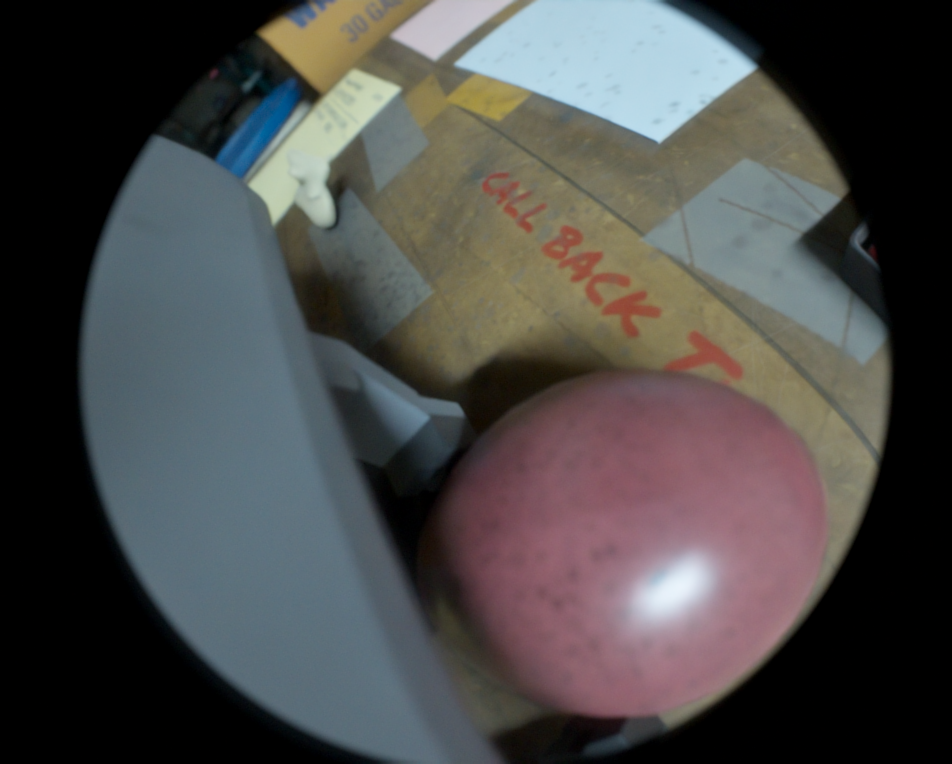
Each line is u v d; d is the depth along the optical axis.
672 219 0.115
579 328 0.119
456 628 0.052
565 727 0.058
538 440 0.050
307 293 0.228
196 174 0.058
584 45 0.178
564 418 0.051
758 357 0.088
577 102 0.161
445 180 0.194
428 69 0.279
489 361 0.133
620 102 0.147
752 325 0.092
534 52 0.201
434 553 0.058
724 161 0.112
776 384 0.084
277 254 0.061
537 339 0.126
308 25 0.385
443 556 0.055
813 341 0.082
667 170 0.123
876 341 0.073
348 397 0.062
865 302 0.077
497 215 0.160
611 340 0.111
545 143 0.163
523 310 0.133
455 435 0.078
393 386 0.073
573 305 0.123
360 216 0.230
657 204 0.120
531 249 0.142
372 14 0.407
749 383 0.087
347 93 0.375
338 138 0.319
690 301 0.103
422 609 0.092
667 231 0.115
